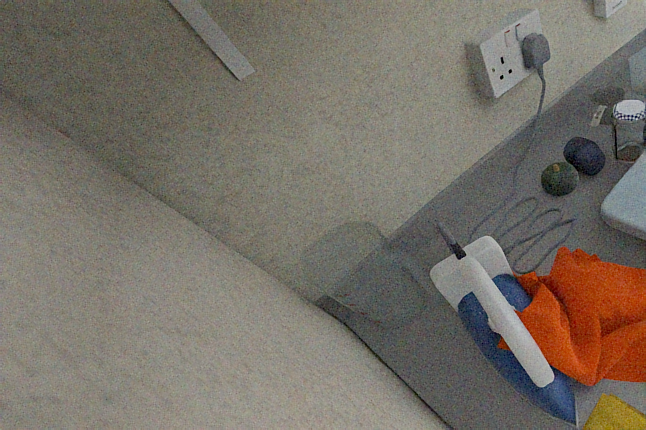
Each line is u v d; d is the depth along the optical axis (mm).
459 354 507
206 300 198
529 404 454
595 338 441
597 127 748
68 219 151
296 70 371
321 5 359
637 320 487
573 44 688
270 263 447
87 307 110
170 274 190
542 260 568
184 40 294
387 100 466
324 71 392
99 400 83
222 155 356
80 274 122
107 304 120
